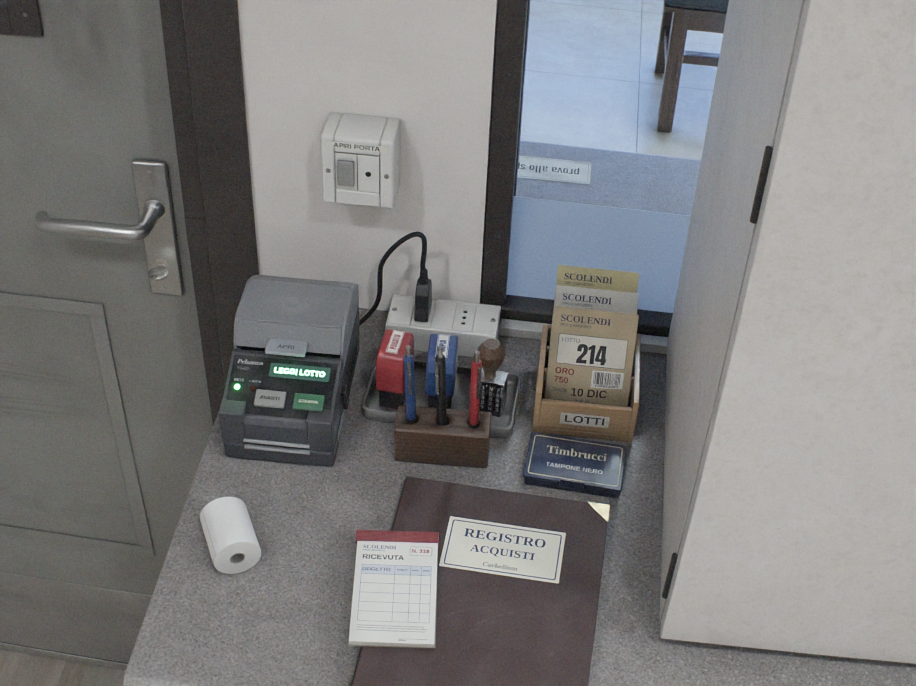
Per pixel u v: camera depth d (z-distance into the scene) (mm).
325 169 1290
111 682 2224
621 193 1653
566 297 1328
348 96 1283
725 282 963
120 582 2057
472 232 1378
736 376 908
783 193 800
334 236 1406
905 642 1092
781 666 1134
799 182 792
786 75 766
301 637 1142
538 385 1307
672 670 1129
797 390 909
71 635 2187
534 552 1196
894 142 763
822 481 968
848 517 992
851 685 1120
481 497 1244
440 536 1207
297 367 1277
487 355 1290
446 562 1184
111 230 1470
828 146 772
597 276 1350
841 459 950
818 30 721
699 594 1079
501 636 1126
